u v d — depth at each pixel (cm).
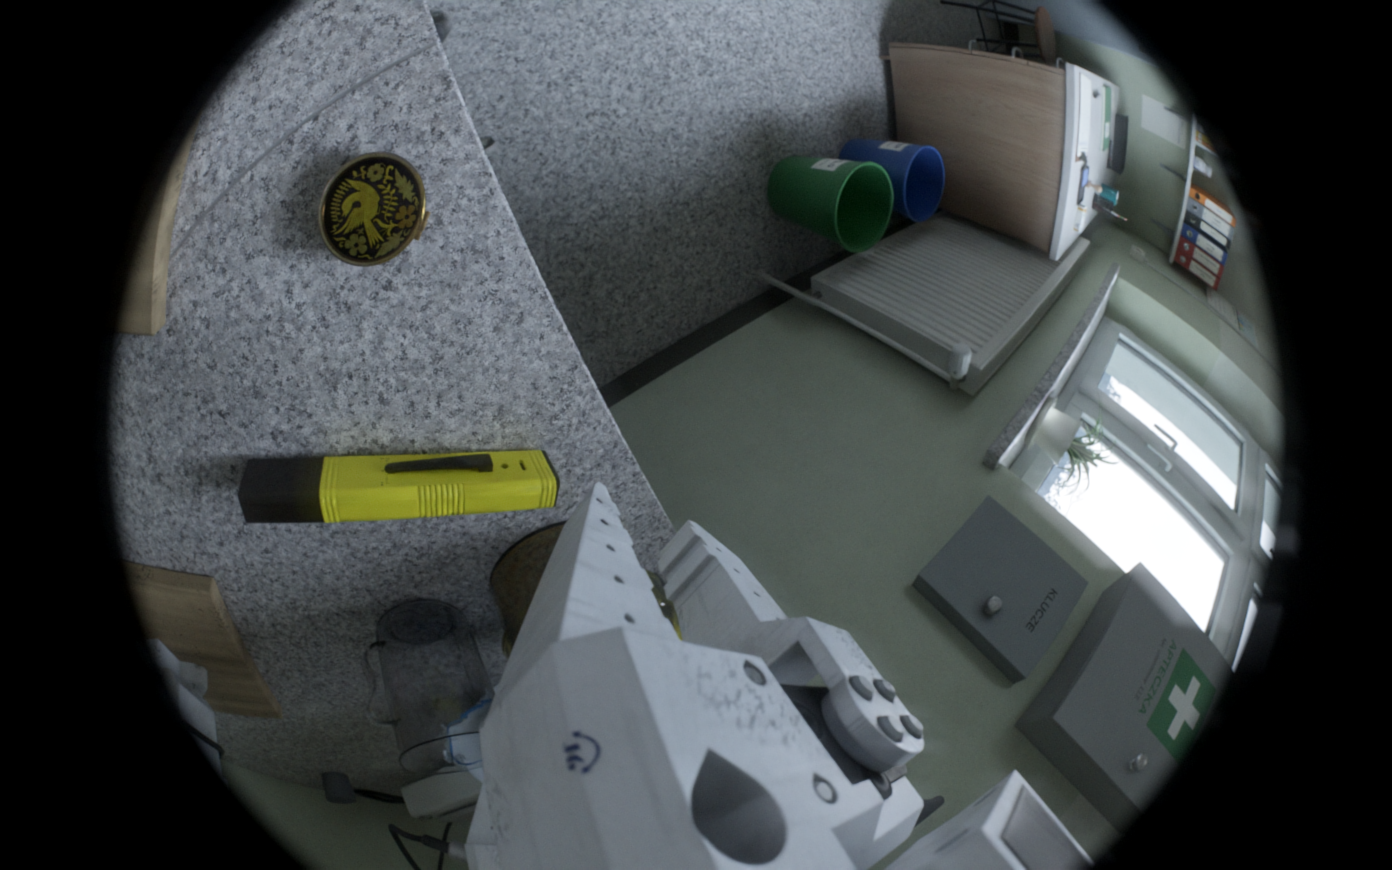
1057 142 76.3
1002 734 48.8
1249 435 66.3
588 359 123.7
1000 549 66.5
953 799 44.2
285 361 11.5
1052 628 53.3
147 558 7.7
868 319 114.1
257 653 15.2
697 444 108.9
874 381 109.2
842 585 77.3
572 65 72.3
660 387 126.1
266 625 15.2
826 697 6.5
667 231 113.7
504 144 76.7
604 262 109.1
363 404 14.7
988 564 65.6
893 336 109.0
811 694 6.7
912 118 117.3
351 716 23.3
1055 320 108.0
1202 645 28.5
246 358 10.2
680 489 101.1
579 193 94.1
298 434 13.2
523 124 76.1
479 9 51.8
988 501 73.5
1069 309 109.7
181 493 9.3
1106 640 41.2
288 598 15.8
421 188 10.7
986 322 96.9
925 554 76.5
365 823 28.7
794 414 108.1
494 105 69.6
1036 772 40.8
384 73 8.2
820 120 115.1
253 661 14.9
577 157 88.1
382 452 16.3
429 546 20.5
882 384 107.8
